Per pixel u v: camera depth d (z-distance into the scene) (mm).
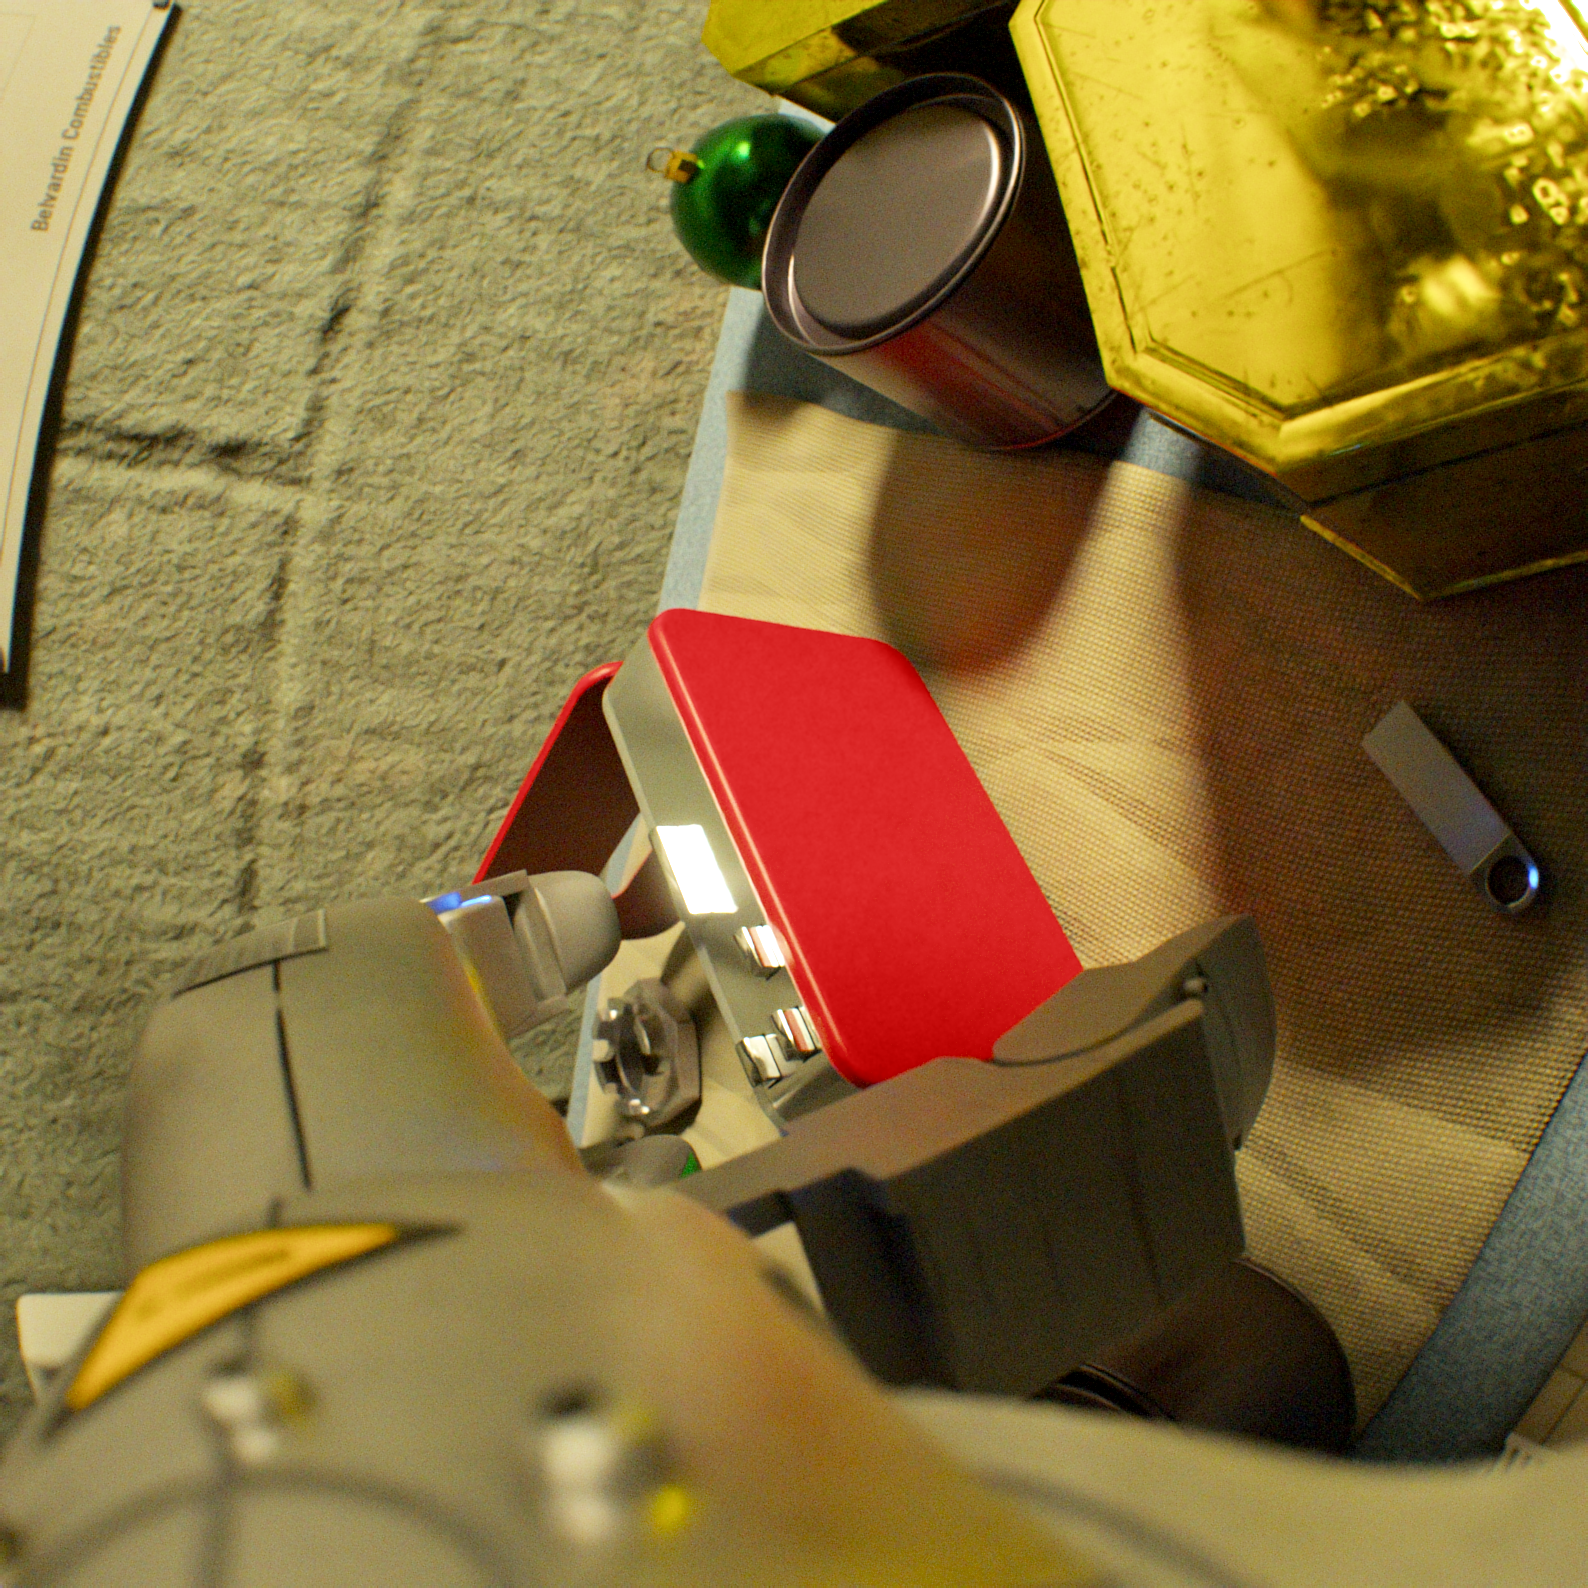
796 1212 76
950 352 201
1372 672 180
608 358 403
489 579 401
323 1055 69
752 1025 190
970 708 262
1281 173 112
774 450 325
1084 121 135
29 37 209
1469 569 151
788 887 191
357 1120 62
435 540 382
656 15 359
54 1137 335
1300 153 109
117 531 304
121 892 338
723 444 354
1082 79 135
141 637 321
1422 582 158
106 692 317
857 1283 77
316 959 84
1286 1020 191
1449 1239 155
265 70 276
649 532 439
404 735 396
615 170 376
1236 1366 153
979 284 186
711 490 358
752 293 347
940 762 248
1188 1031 86
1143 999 96
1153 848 219
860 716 241
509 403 383
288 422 332
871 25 187
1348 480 115
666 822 212
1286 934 193
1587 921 143
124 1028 349
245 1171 57
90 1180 349
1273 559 197
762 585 328
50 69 220
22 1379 332
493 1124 65
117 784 328
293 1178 56
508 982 151
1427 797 165
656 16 359
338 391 340
